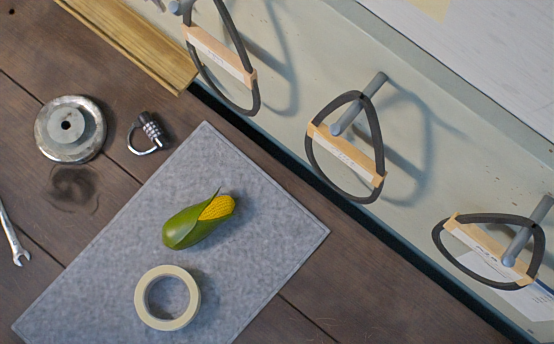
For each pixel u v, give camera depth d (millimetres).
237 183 1437
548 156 708
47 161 1453
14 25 1513
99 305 1390
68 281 1399
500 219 774
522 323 1251
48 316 1386
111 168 1450
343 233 1420
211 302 1390
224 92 1330
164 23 1218
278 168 1448
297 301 1393
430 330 1381
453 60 711
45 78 1489
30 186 1443
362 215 1504
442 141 830
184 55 1262
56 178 1445
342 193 1160
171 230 1361
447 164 878
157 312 1386
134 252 1411
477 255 1099
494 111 718
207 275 1401
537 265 814
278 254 1408
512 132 713
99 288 1397
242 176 1440
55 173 1447
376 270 1405
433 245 1224
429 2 651
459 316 1386
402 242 1462
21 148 1459
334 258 1410
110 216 1430
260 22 910
